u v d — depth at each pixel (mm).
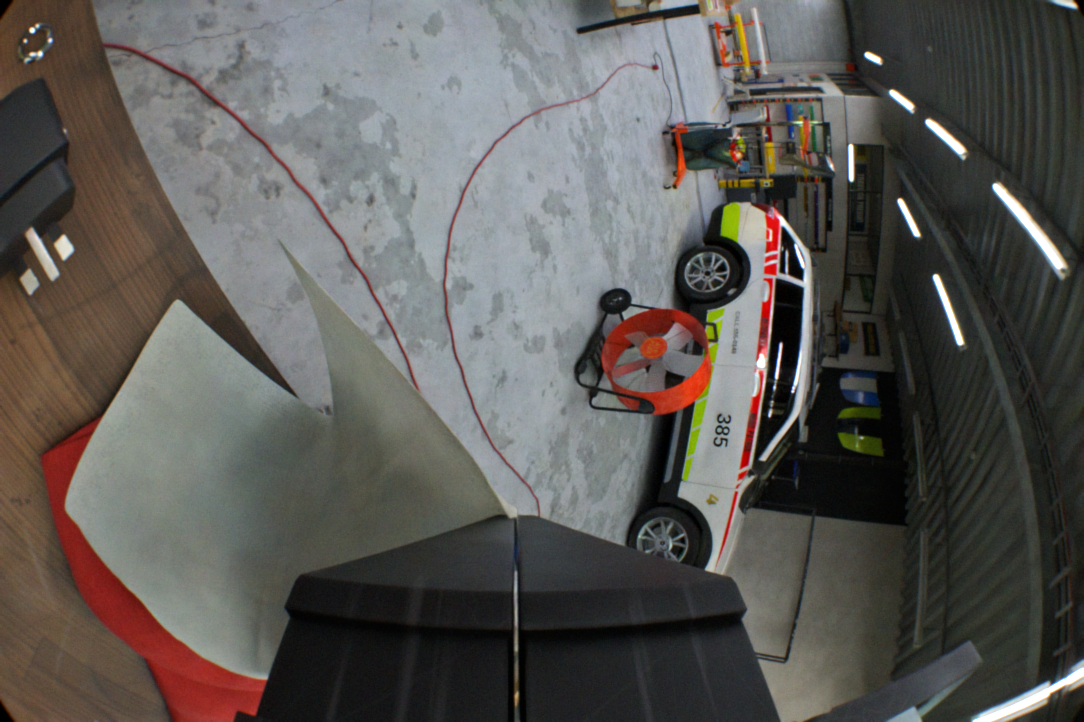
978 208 3581
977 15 2141
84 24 99
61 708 89
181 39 707
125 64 599
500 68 1843
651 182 3734
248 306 1048
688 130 3946
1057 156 1622
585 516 3039
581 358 2772
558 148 2347
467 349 1857
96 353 155
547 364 2425
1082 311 1624
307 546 191
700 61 5699
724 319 4102
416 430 162
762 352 3844
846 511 6392
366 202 1350
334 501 201
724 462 3692
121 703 132
